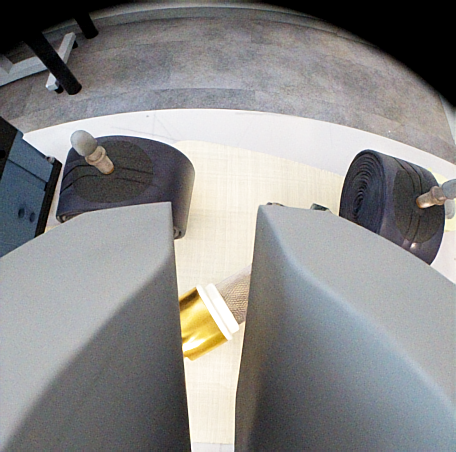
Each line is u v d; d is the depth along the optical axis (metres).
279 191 0.221
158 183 0.158
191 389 0.252
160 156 0.154
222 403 0.252
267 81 0.811
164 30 0.776
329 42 0.731
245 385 0.064
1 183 0.161
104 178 0.148
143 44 0.798
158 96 0.852
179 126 0.216
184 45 0.793
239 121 0.212
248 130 0.213
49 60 0.606
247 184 0.222
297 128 0.209
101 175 0.147
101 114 0.875
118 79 0.841
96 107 0.869
